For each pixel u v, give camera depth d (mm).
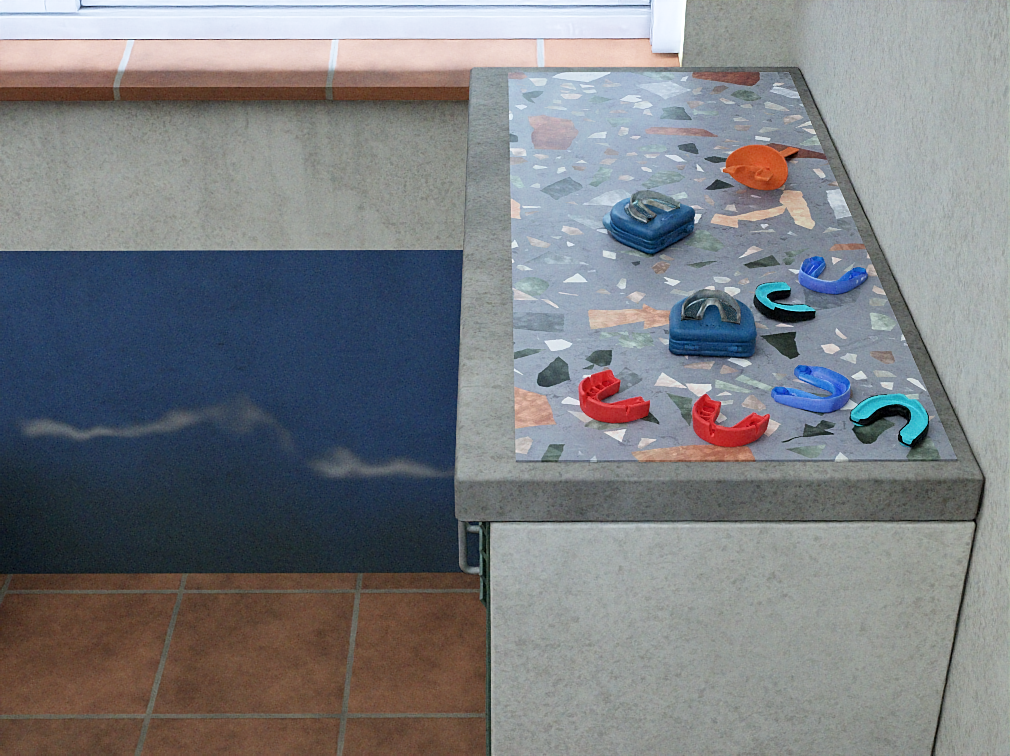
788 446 1380
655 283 1634
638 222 1688
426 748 2395
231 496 2668
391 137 2333
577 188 1830
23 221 2402
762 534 1377
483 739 2411
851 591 1411
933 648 1445
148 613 2661
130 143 2337
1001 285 1313
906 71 1616
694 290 1621
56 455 2623
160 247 2425
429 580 2735
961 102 1425
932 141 1520
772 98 2064
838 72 1938
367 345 2517
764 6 2233
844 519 1369
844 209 1782
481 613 2660
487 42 2346
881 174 1722
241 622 2641
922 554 1389
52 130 2326
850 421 1414
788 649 1445
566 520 1369
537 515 1366
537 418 1418
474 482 1348
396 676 2530
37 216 2397
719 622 1428
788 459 1363
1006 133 1299
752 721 1491
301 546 2723
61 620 2645
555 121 1999
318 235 2416
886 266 1671
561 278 1643
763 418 1396
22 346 2515
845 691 1472
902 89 1632
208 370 2539
